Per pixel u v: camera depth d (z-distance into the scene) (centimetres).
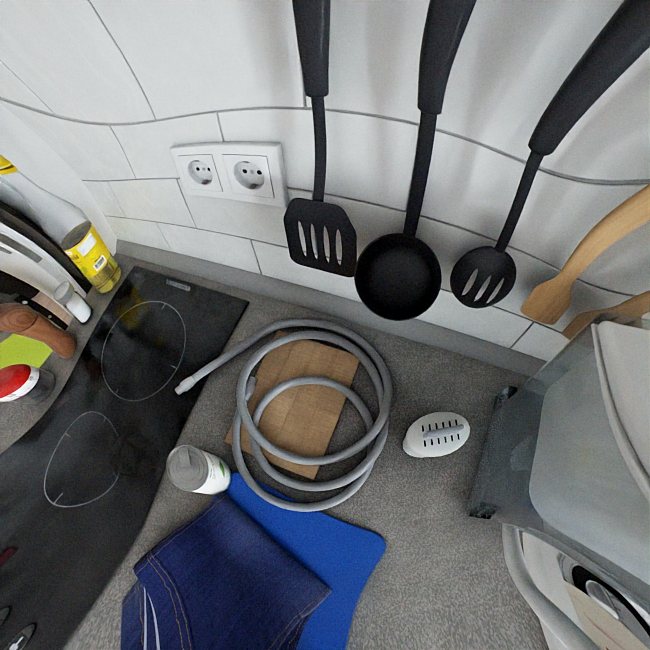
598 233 16.4
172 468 29.4
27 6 22.5
